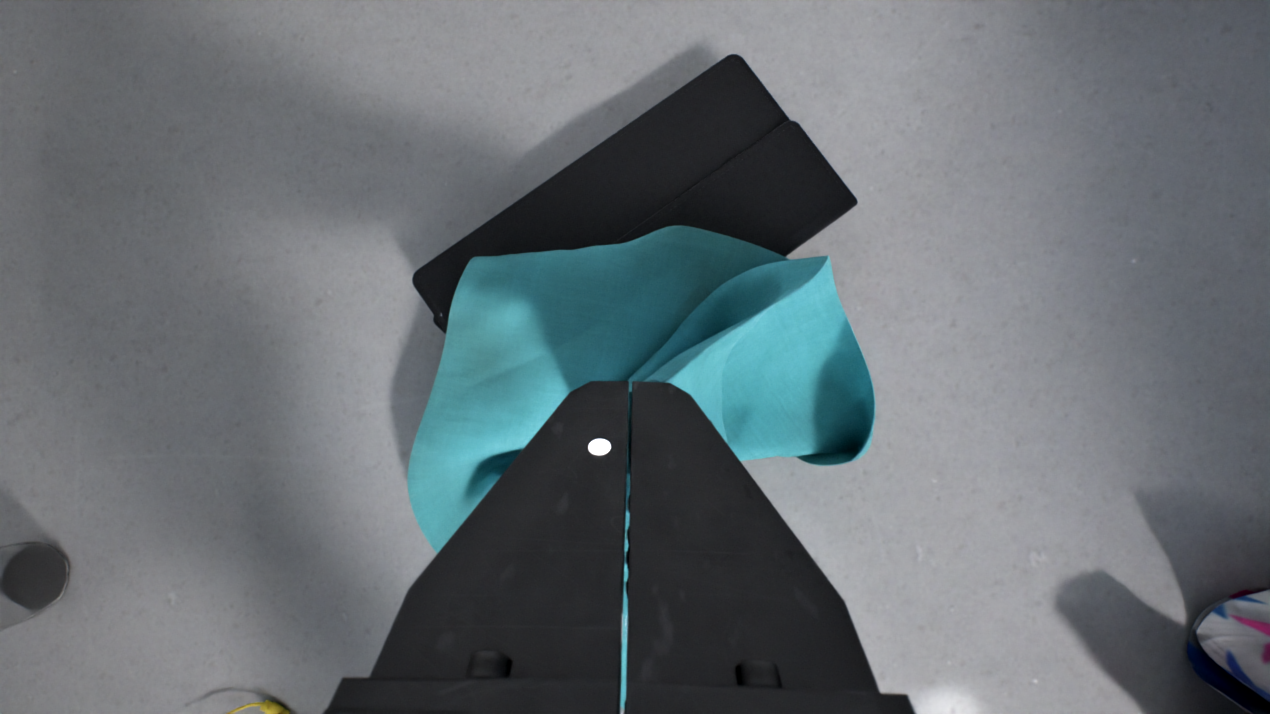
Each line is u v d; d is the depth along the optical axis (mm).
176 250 236
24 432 236
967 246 222
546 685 54
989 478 218
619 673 60
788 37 228
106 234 238
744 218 202
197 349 234
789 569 74
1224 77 220
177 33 240
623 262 184
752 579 72
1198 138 220
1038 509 217
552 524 80
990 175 223
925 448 219
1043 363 219
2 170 241
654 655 62
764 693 53
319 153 235
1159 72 221
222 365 233
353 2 237
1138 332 218
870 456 220
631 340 192
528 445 97
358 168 234
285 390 231
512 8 234
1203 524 214
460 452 194
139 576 231
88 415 235
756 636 65
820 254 224
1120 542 215
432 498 210
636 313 189
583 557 75
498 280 190
